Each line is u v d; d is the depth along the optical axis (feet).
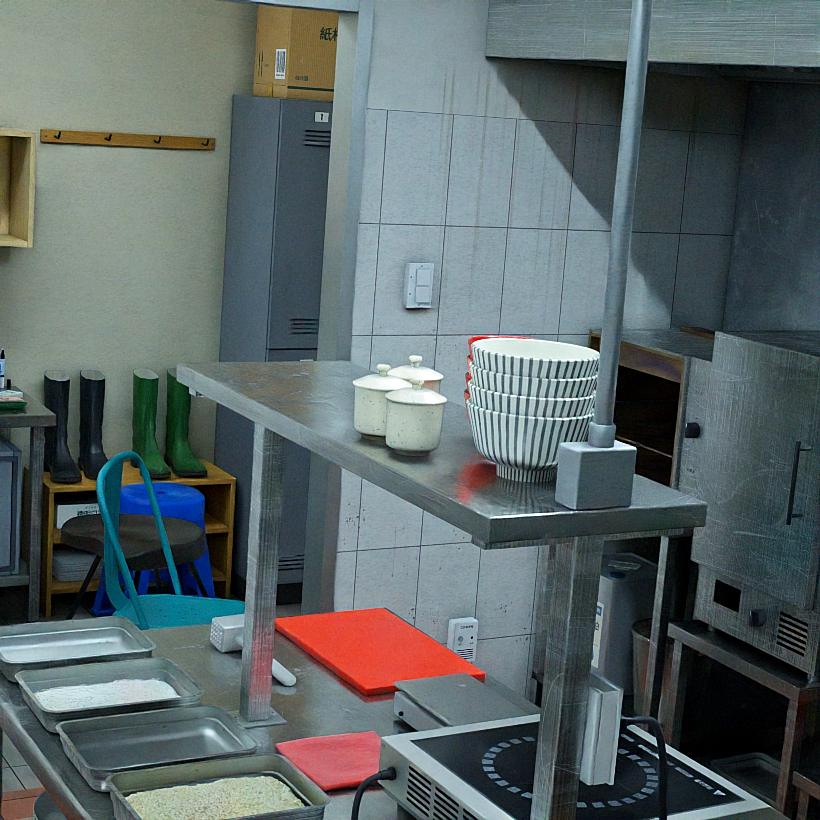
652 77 15.333
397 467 6.472
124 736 8.508
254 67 19.345
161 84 18.845
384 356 14.564
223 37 19.087
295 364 8.696
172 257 19.335
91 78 18.441
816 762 14.518
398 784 7.656
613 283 5.895
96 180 18.708
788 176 15.416
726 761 14.190
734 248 16.133
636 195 15.515
